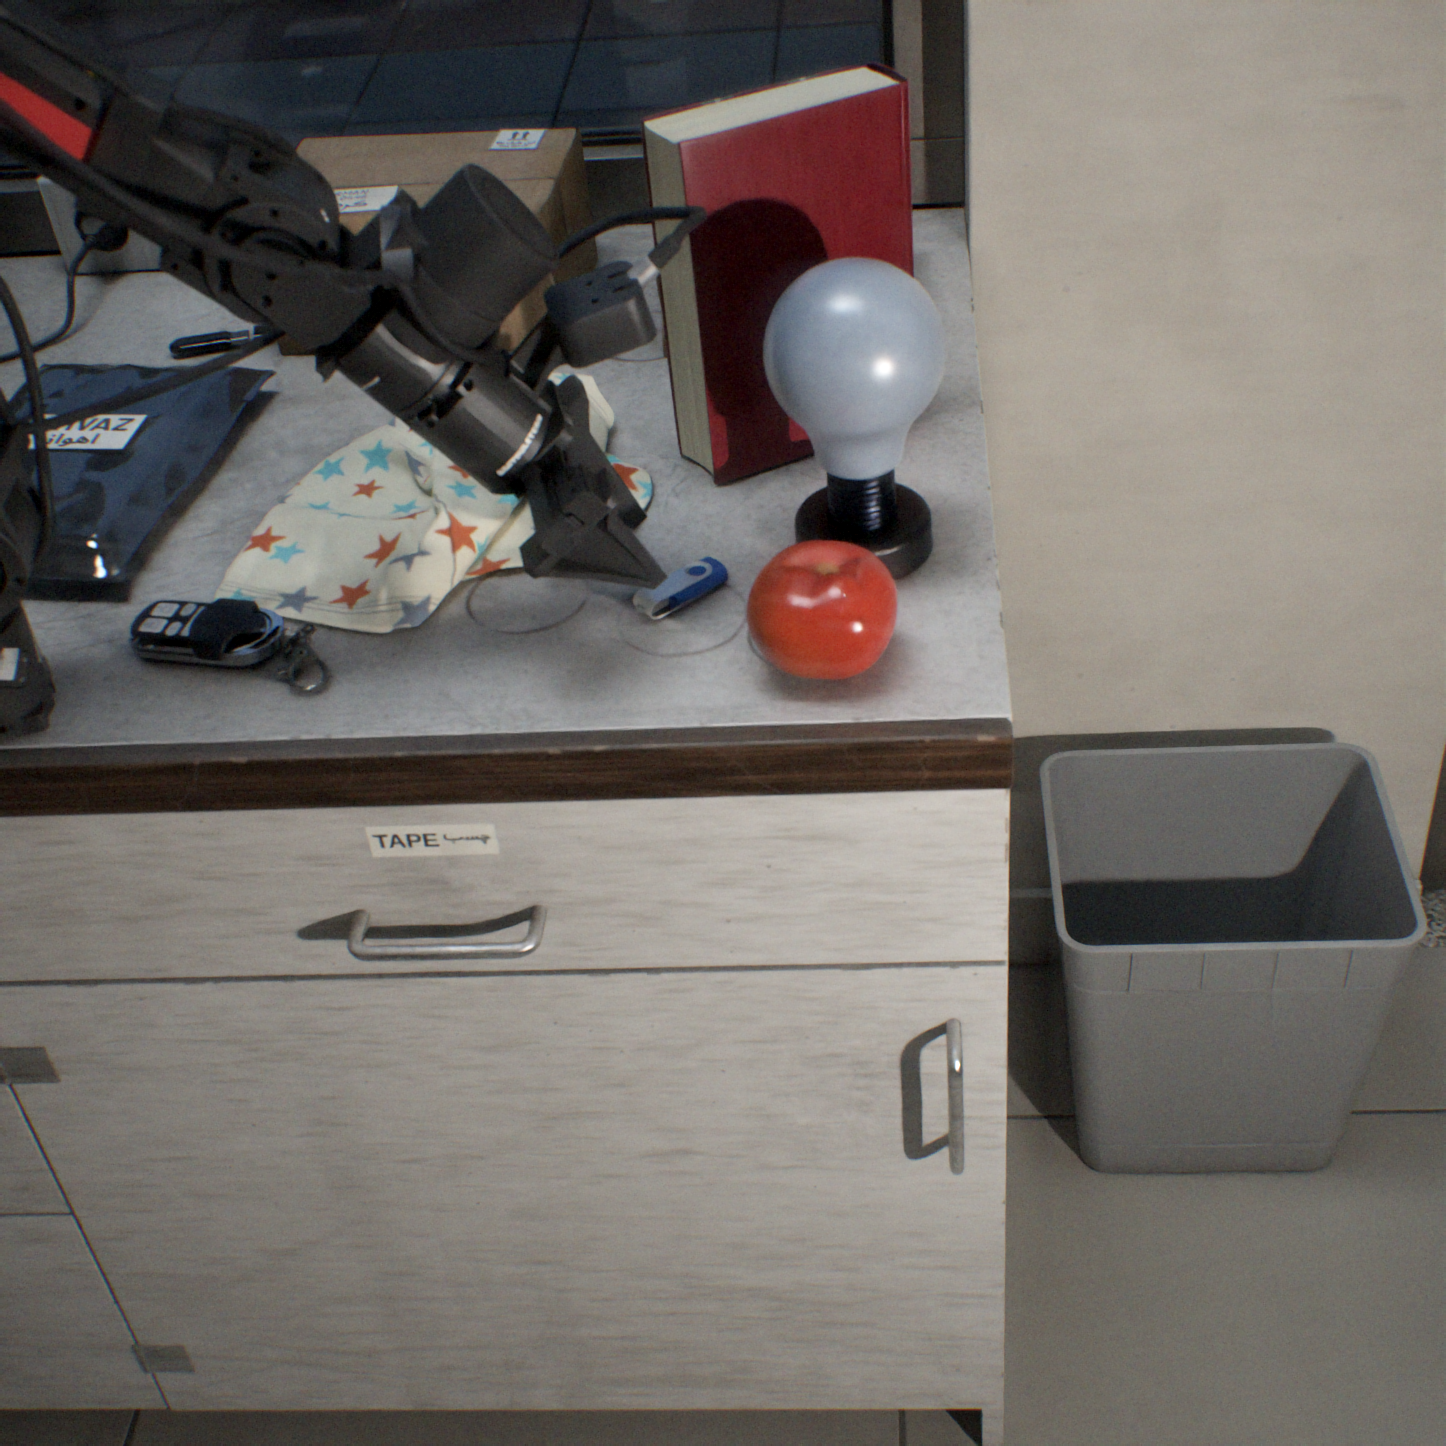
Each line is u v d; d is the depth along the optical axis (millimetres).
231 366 1238
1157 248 1349
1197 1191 1585
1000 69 1273
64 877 1059
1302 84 1271
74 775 982
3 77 797
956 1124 1105
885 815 1003
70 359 1327
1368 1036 1459
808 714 963
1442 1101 1638
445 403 931
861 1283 1266
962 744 943
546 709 983
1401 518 1481
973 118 1295
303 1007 1117
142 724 999
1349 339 1387
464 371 924
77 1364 1371
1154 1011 1446
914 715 956
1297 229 1335
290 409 1248
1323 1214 1559
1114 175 1316
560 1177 1208
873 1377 1336
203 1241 1268
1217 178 1314
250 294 860
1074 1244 1555
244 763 971
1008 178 1321
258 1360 1356
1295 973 1409
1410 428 1431
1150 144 1301
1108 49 1262
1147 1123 1548
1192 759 1561
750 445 1127
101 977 1109
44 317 1382
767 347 979
